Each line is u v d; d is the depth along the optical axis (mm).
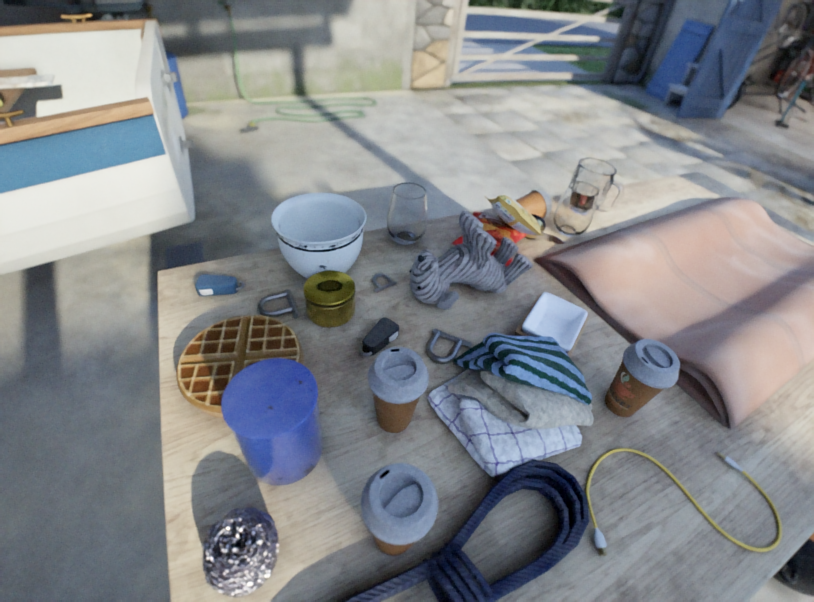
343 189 2566
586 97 4805
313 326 693
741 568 459
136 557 1018
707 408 633
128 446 1237
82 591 946
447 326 722
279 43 3501
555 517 493
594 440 577
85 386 1374
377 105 3835
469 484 516
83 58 1652
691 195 1236
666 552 469
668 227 961
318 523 465
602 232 1013
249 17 3279
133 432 1272
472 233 661
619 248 863
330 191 2533
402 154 3043
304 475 499
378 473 395
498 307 771
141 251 1943
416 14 3843
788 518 508
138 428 1284
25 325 1541
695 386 663
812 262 943
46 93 1669
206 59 3336
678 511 508
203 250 1991
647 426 602
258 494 482
